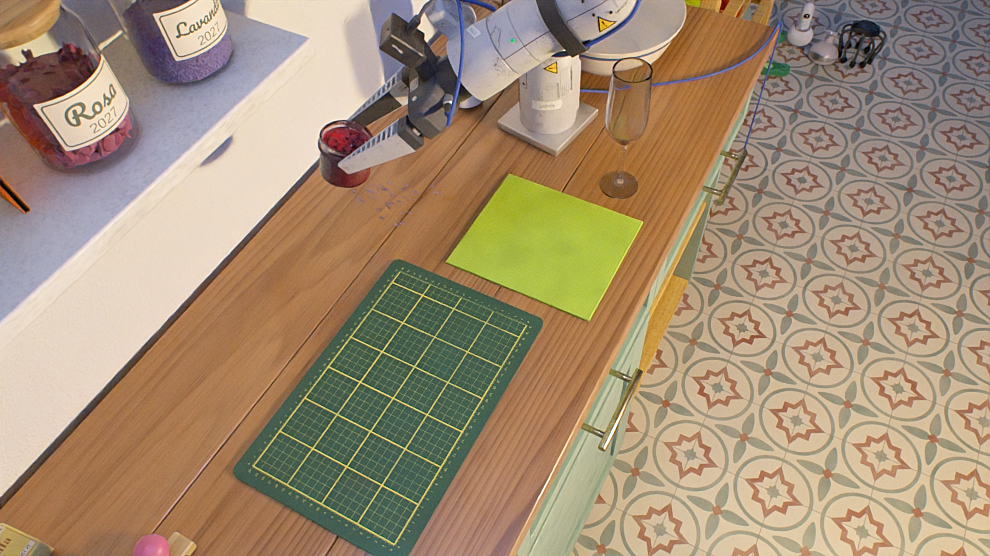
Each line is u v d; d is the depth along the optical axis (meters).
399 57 0.774
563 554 1.494
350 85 1.196
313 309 1.012
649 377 1.897
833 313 1.993
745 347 1.940
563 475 1.043
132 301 0.945
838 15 2.762
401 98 0.882
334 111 1.183
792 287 2.047
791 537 1.651
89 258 0.628
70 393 0.910
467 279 1.034
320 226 1.100
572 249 1.055
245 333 0.992
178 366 0.966
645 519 1.685
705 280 2.071
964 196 2.222
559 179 1.140
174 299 1.012
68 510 0.857
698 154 1.162
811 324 1.975
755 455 1.766
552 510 1.072
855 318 1.982
